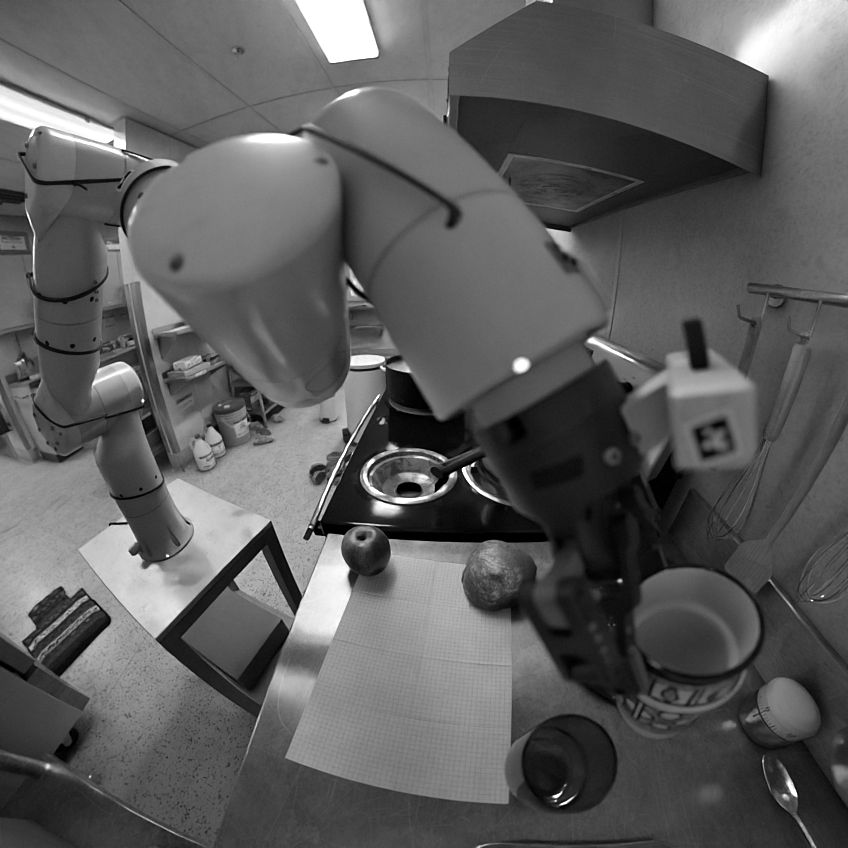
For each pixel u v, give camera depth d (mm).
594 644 84
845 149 106
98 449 407
